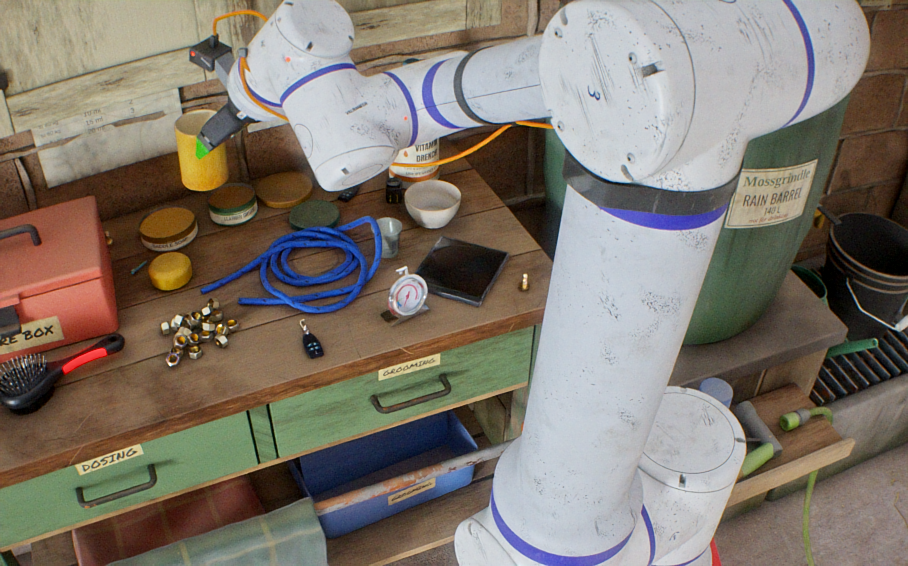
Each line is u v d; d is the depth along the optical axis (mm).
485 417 2384
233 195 1610
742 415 1769
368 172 1048
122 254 1557
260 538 1485
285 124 1644
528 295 1466
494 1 1317
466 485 2034
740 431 1045
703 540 1102
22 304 1312
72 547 1912
